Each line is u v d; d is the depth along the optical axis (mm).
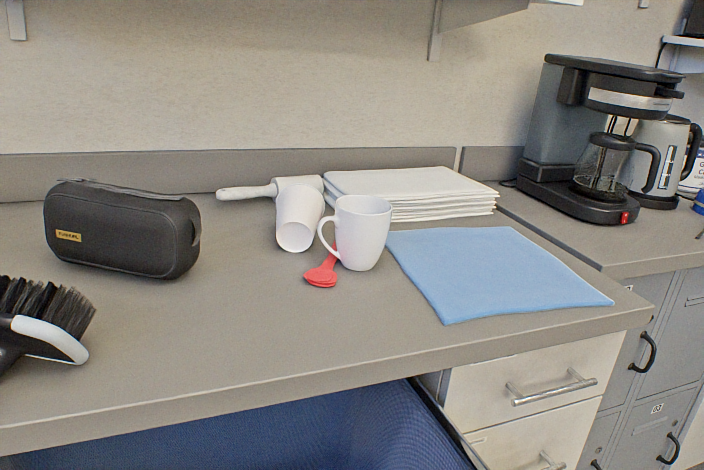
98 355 592
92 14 908
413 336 690
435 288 804
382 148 1226
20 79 905
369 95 1178
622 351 1178
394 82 1188
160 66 987
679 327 1238
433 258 905
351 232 802
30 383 539
